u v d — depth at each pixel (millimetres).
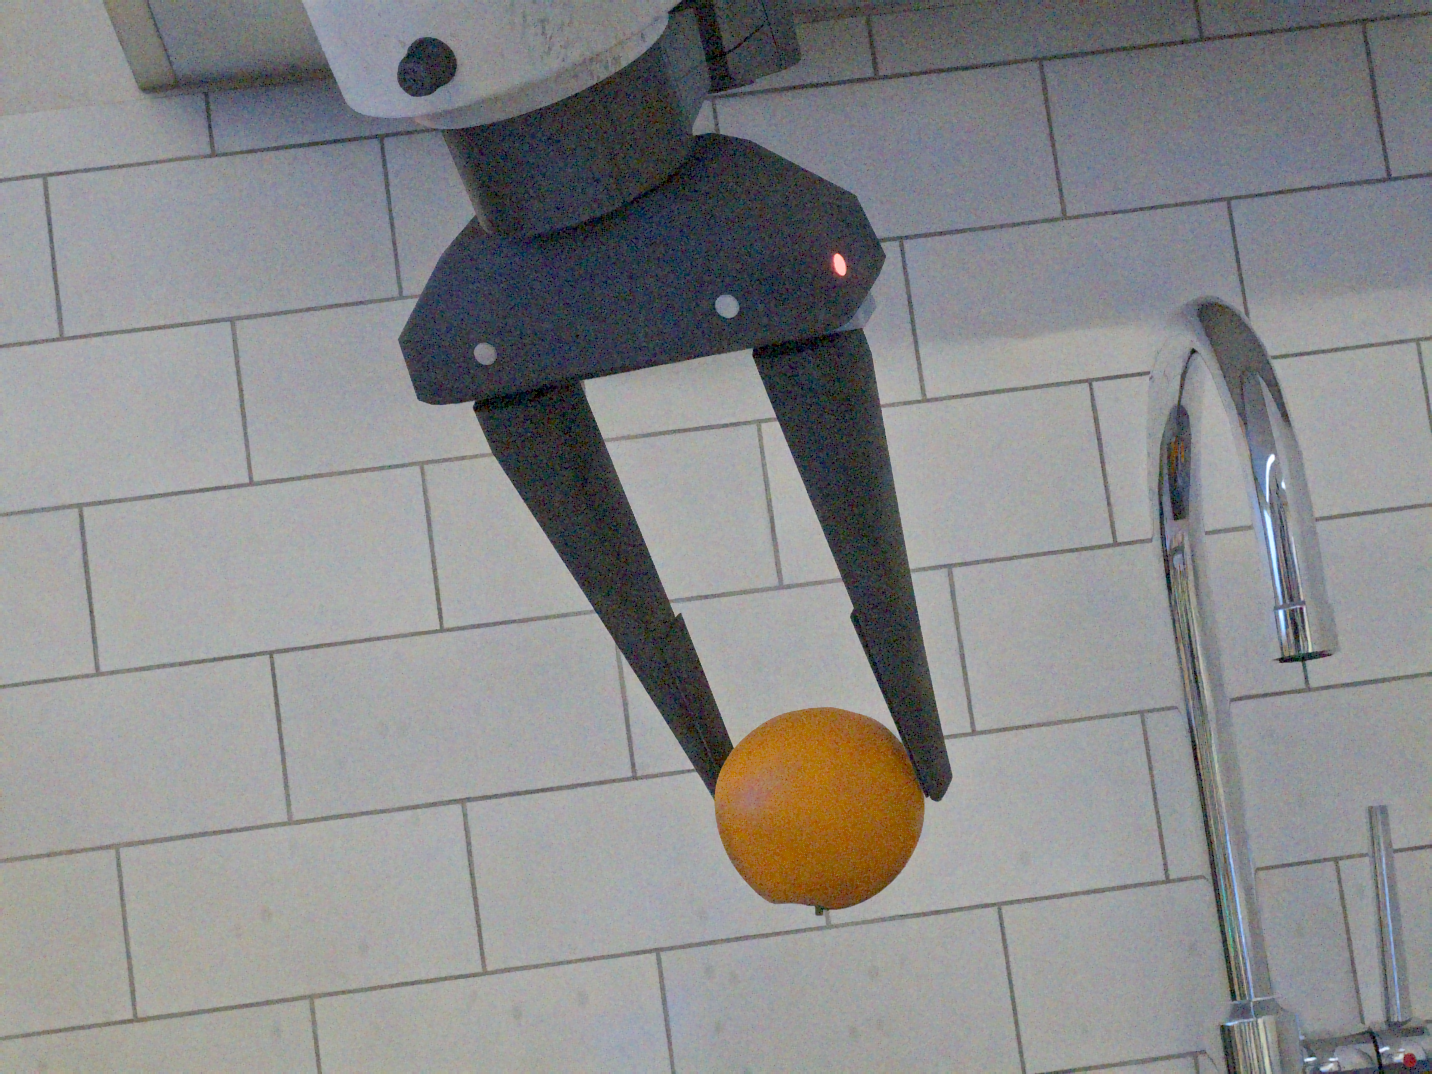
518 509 1465
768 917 1442
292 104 1489
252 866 1435
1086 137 1505
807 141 1498
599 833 1444
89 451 1460
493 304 774
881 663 806
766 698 1457
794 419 773
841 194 765
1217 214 1502
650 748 1451
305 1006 1426
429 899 1436
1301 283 1499
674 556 1465
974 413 1482
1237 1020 1362
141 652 1447
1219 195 1503
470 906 1436
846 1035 1435
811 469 780
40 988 1422
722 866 1444
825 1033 1435
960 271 1492
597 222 754
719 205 745
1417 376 1494
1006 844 1452
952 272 1492
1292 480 1213
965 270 1492
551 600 1459
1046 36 1511
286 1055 1423
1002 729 1460
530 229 751
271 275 1476
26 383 1463
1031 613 1469
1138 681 1466
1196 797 1388
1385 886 1386
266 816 1438
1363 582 1478
